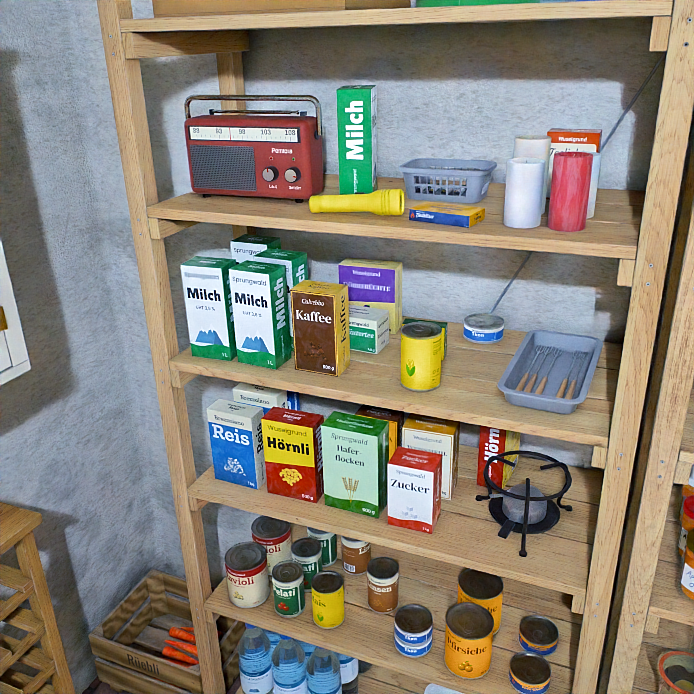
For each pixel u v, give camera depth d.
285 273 1.375
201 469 2.133
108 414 2.038
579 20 1.288
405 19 1.012
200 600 1.728
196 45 1.363
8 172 1.601
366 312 1.471
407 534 1.425
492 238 1.088
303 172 1.288
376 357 1.445
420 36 1.403
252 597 1.701
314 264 1.700
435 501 1.412
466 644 1.467
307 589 1.752
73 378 1.890
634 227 1.104
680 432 1.091
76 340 1.878
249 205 1.314
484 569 1.346
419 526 1.427
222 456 1.582
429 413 1.257
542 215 1.189
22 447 1.758
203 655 1.812
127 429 2.129
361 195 1.212
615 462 1.153
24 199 1.655
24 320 1.707
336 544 1.848
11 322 1.169
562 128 1.286
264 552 1.721
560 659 1.549
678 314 1.024
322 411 1.872
